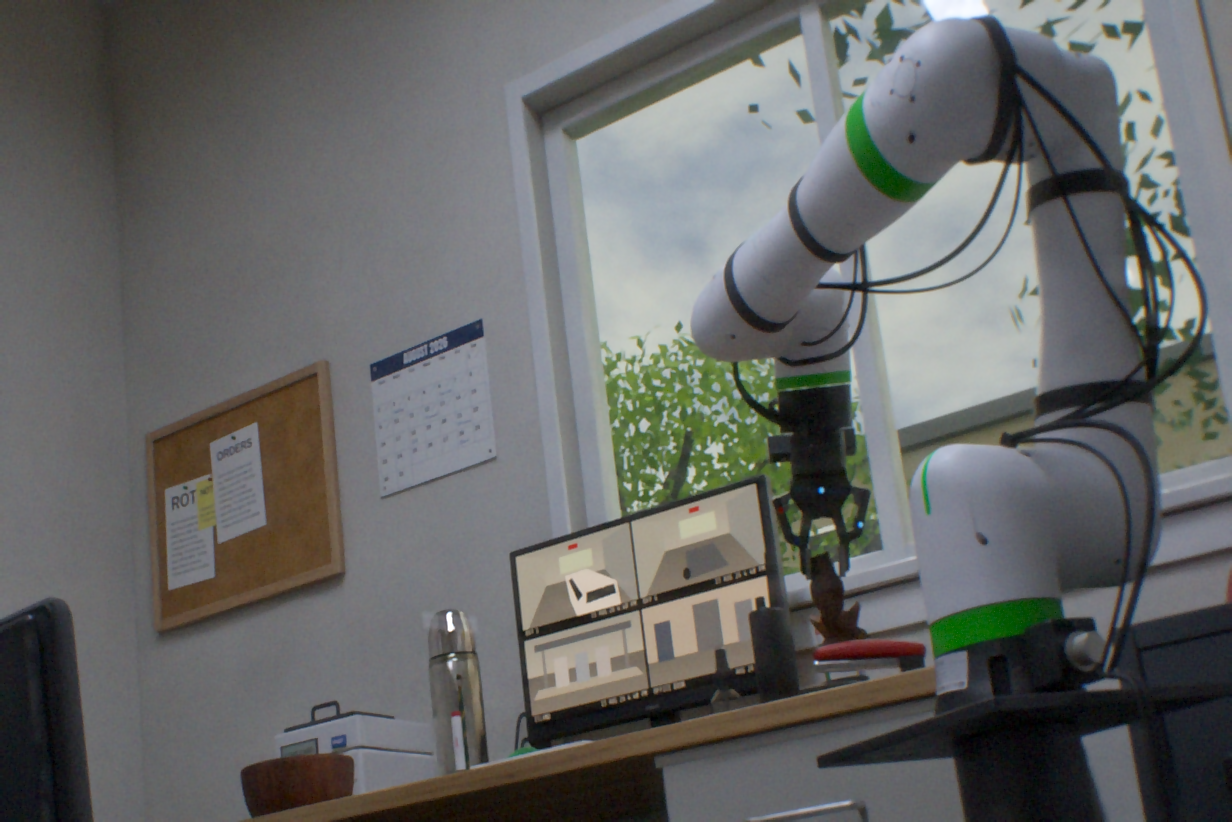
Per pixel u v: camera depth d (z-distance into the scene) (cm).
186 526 351.8
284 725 329.5
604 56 302.9
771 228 186.8
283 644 332.7
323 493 329.5
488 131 318.6
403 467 319.3
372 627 319.3
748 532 254.5
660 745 197.9
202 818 339.7
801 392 203.1
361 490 325.7
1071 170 166.9
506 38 319.0
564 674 271.2
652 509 265.6
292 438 336.7
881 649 191.1
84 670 342.5
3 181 350.9
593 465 301.6
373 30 340.7
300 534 331.8
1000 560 152.4
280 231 349.2
